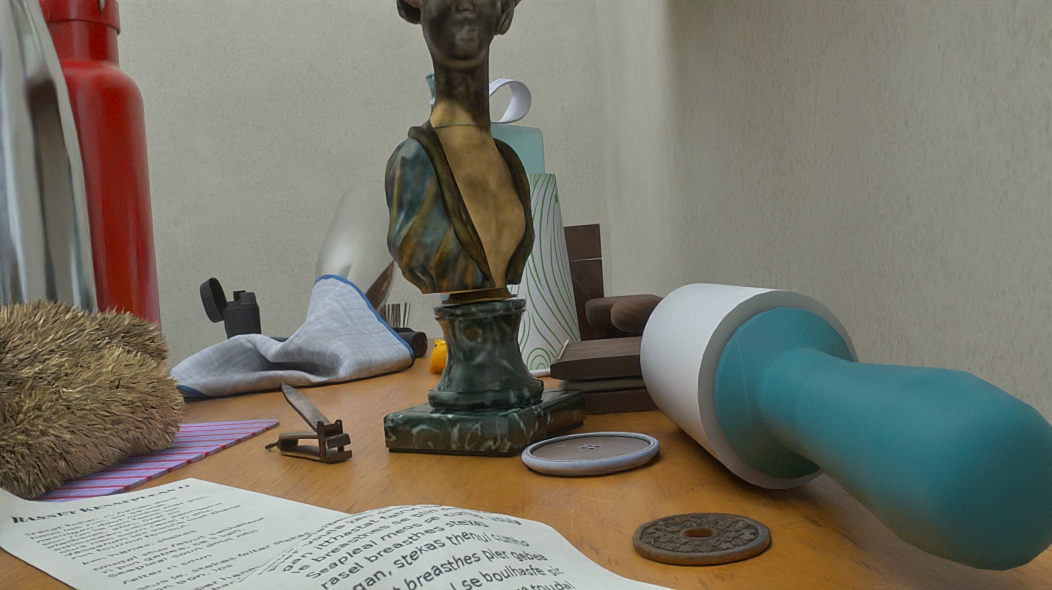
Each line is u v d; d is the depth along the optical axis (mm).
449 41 356
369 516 199
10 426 327
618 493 277
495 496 287
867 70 367
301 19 1445
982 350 289
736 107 583
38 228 475
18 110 473
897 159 343
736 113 584
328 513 283
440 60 369
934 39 308
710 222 684
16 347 354
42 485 343
